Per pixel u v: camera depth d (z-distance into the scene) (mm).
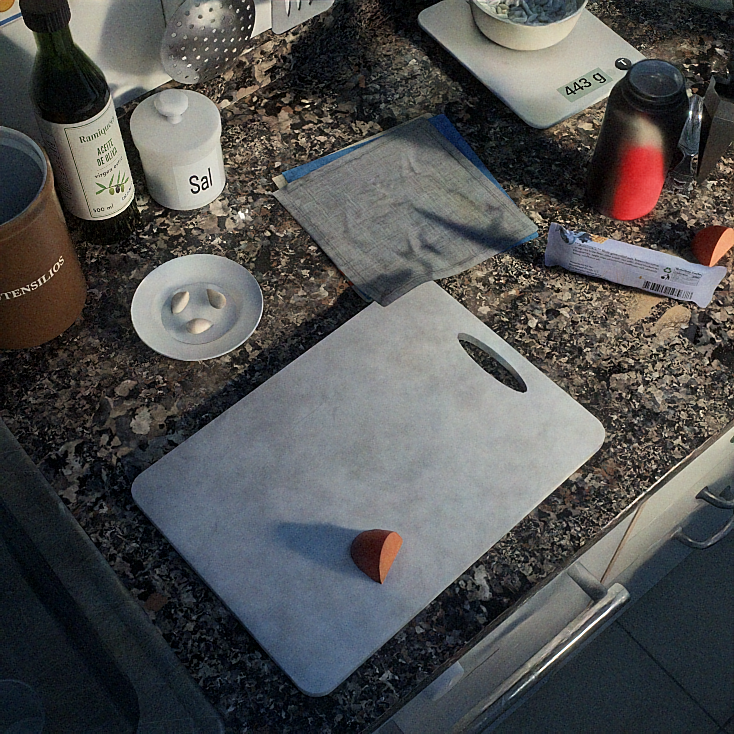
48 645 987
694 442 919
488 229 1042
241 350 964
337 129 1117
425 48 1187
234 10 966
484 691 1245
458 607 836
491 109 1137
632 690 1703
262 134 1112
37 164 888
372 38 1195
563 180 1083
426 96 1146
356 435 906
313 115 1128
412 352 953
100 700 961
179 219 1047
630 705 1690
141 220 1046
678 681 1712
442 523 863
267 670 807
